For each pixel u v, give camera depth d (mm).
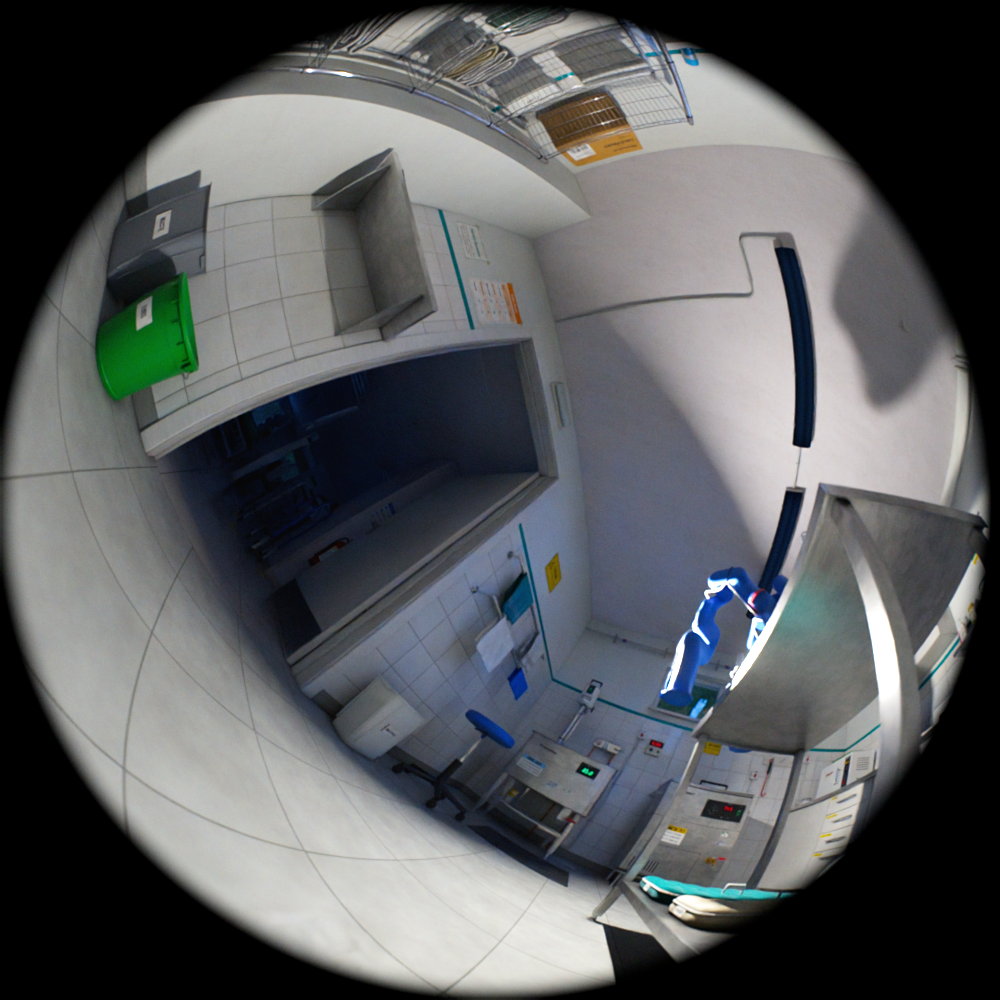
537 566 2055
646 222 1079
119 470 234
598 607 3090
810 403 917
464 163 645
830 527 256
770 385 1128
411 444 4002
